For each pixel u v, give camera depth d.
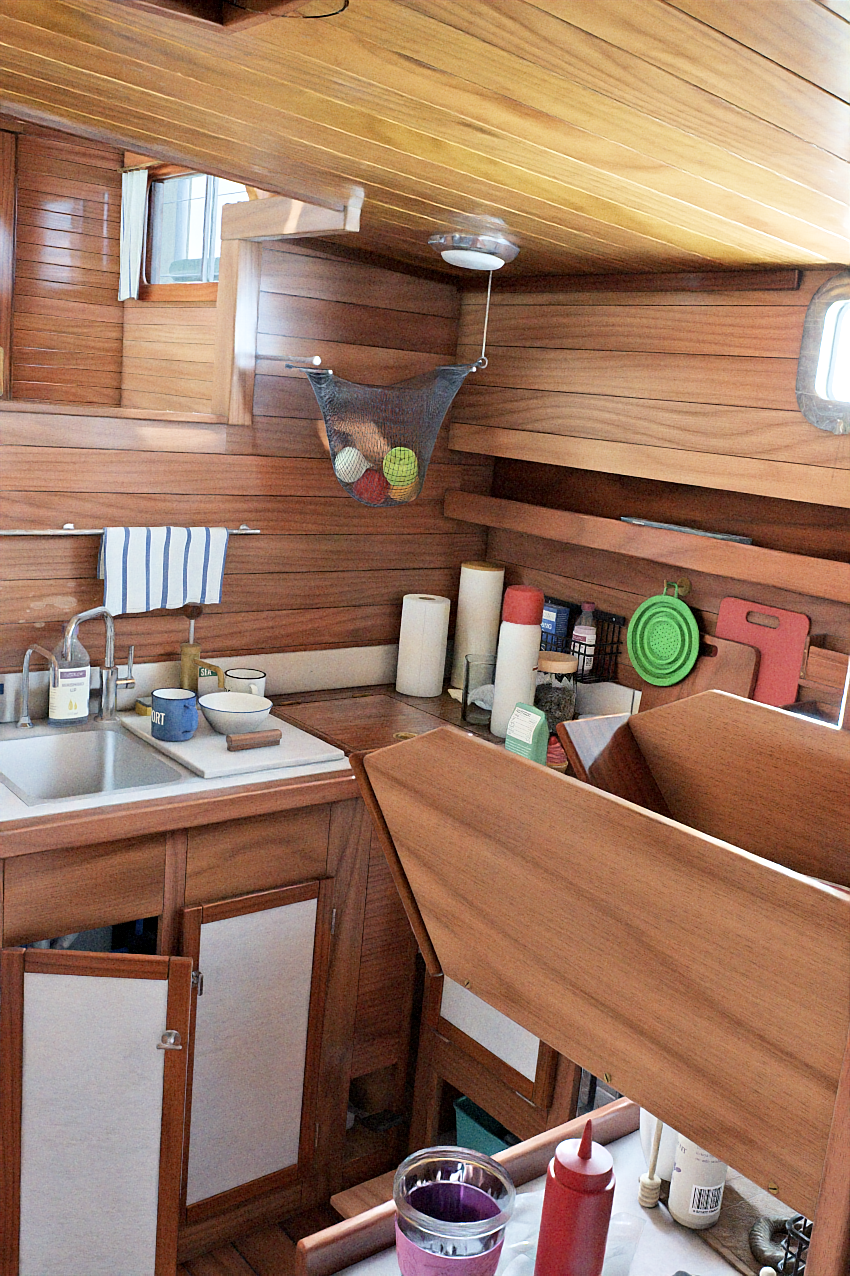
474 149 1.631
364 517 2.841
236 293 2.496
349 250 2.651
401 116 1.519
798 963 0.568
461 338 2.894
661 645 2.609
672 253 2.166
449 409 2.934
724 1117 0.608
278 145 1.776
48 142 4.371
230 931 2.158
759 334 2.228
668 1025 0.634
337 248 2.631
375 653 2.931
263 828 2.176
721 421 2.306
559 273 2.580
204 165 1.988
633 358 2.472
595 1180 0.918
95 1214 1.987
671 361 2.394
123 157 4.557
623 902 0.655
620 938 0.658
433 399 2.681
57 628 2.417
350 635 2.889
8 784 2.032
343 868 2.316
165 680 2.581
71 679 2.364
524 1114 2.263
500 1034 2.281
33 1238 1.990
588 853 0.674
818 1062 0.562
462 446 2.913
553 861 0.697
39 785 2.325
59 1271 2.005
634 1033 0.653
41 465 2.326
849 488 2.099
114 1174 1.974
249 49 1.333
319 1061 2.355
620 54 1.176
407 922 2.456
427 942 0.792
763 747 0.911
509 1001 0.734
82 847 1.954
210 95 1.550
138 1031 1.925
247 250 2.489
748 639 2.465
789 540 2.386
